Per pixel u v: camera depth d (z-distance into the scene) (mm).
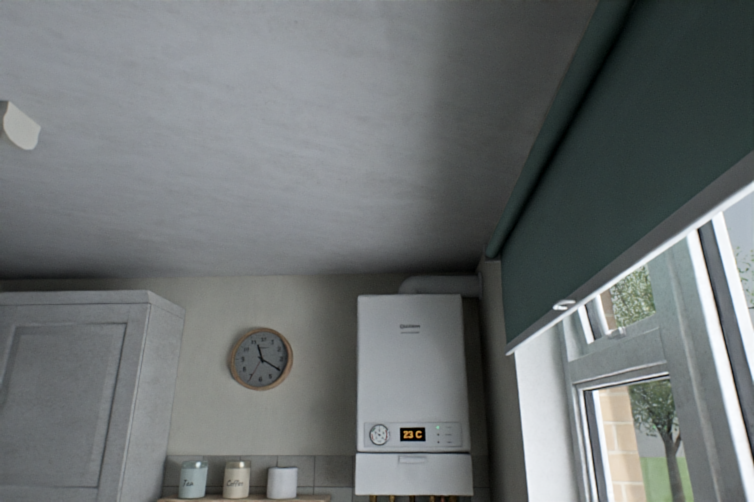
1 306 1893
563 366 1382
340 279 2193
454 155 1232
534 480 1295
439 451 1665
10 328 1860
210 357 2105
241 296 2191
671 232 527
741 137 428
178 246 1856
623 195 657
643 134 600
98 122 1094
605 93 717
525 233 1200
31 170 1299
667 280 829
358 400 1733
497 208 1536
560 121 838
